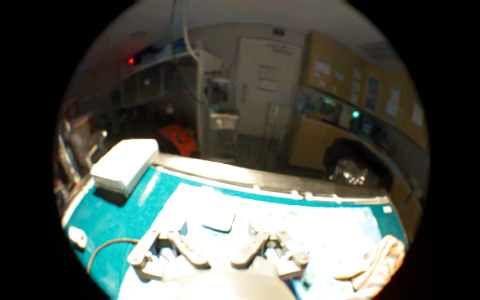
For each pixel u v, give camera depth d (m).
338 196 0.294
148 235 0.074
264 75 1.772
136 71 1.101
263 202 0.225
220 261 0.065
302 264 0.057
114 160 0.193
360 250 0.102
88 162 0.201
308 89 1.688
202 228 0.167
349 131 1.453
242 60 1.636
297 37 1.158
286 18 0.800
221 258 0.069
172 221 0.166
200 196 0.222
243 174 0.343
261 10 0.718
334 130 1.441
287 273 0.056
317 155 1.723
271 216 0.199
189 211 0.190
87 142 0.241
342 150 0.582
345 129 1.494
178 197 0.211
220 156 1.784
